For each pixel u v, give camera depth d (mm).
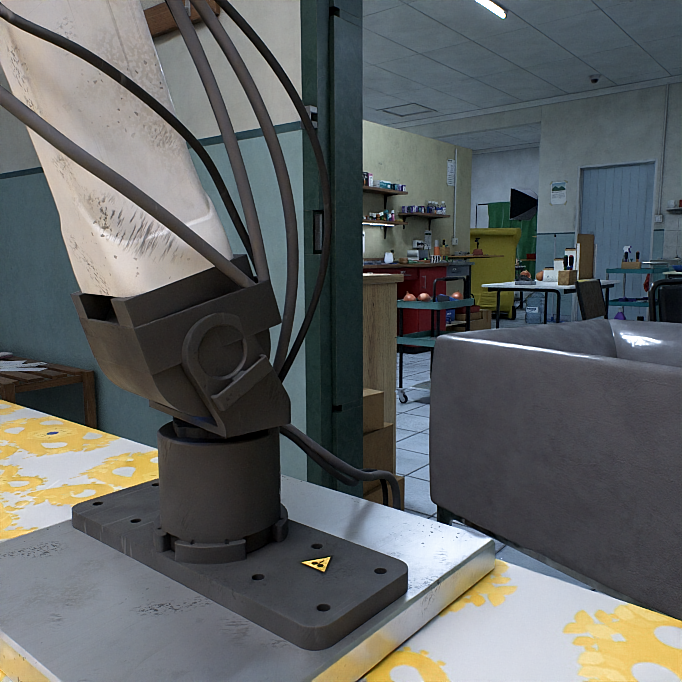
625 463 1146
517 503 1363
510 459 1368
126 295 267
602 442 1181
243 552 309
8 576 318
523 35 6166
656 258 8008
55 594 300
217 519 307
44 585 309
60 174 265
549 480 1287
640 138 7987
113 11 257
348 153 1489
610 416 1165
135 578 314
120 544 341
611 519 1179
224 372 287
